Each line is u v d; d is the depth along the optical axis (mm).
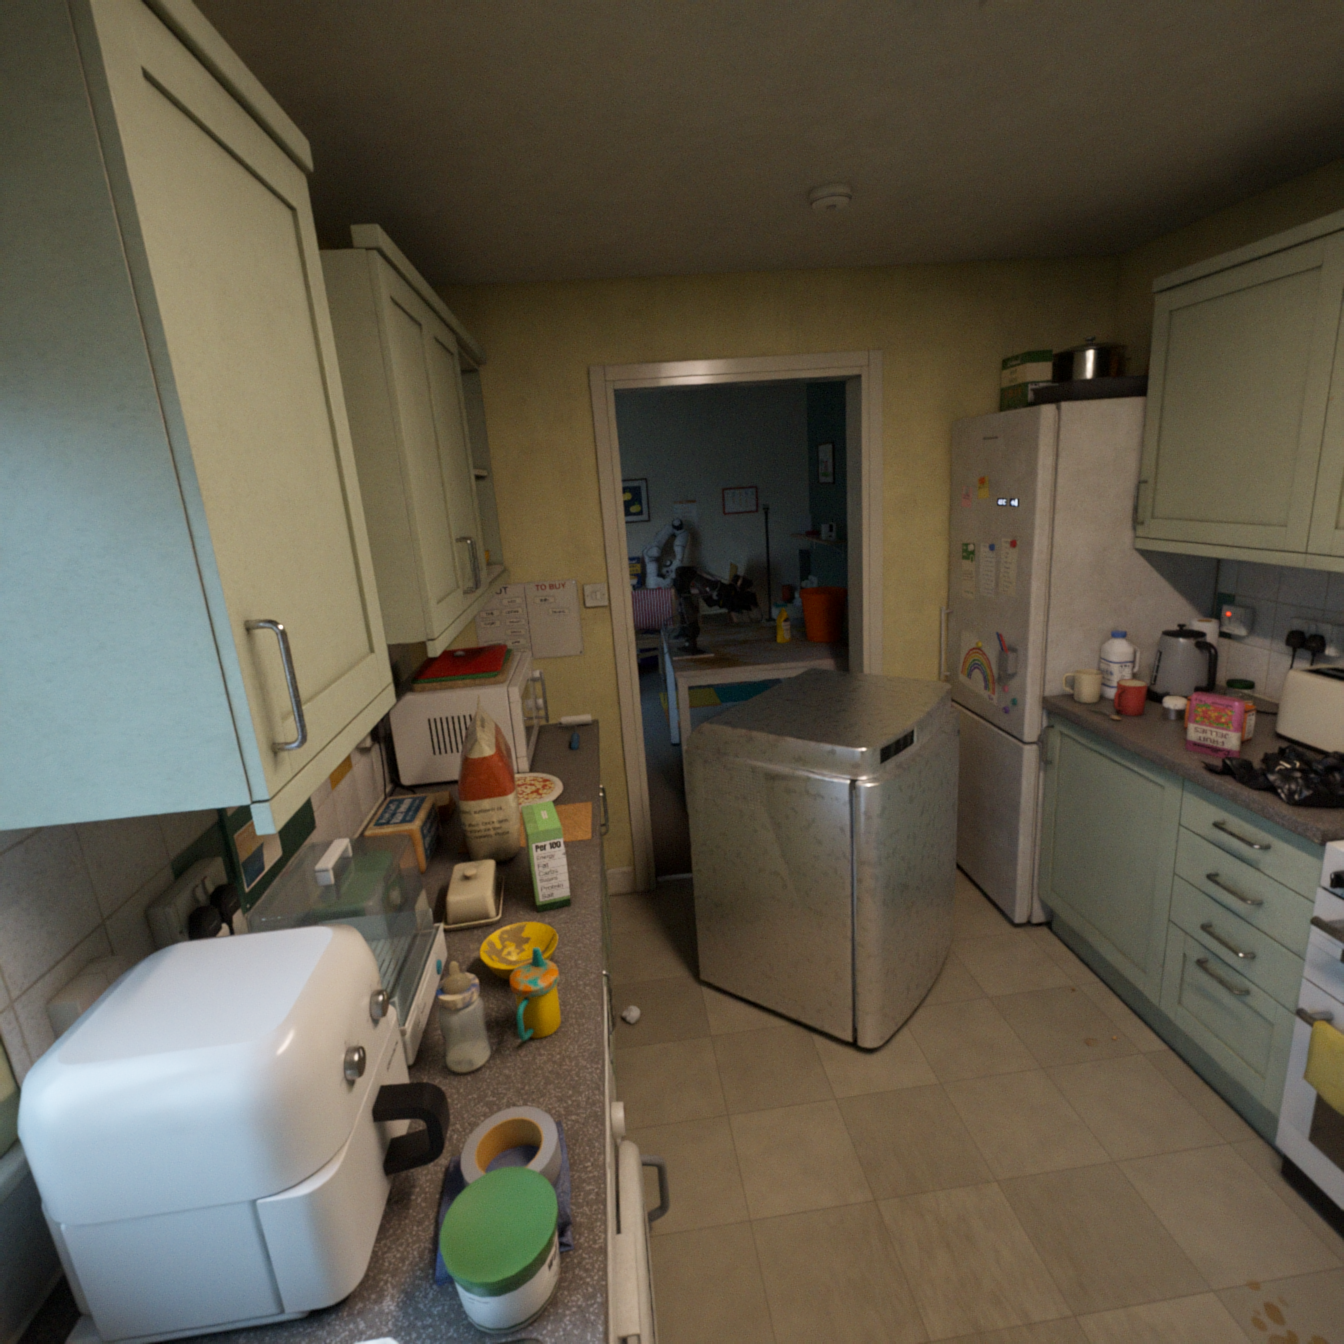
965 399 2848
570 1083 1023
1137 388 2331
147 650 694
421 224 1968
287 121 932
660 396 6653
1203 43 1347
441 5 1093
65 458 648
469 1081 1039
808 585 6096
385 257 1392
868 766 2002
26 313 619
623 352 2675
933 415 2850
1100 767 2287
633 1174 1153
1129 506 2380
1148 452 2307
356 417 1397
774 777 2157
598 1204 849
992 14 1212
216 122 766
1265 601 2301
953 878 2600
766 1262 1660
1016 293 2774
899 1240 1687
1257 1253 1607
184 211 701
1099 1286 1565
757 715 2320
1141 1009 2286
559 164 1661
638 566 6873
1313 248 1733
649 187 1828
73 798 720
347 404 1390
